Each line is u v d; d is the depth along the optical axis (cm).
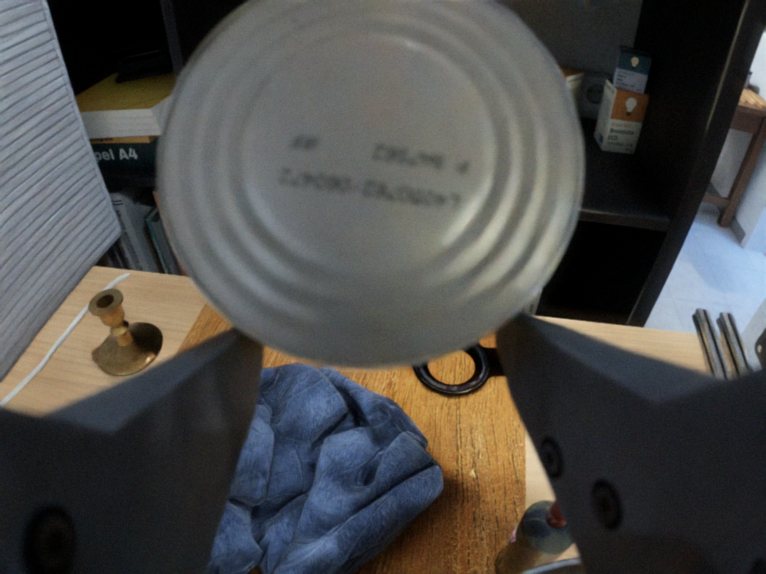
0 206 49.1
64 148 58.7
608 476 6.4
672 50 58.3
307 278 7.8
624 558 6.0
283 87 7.9
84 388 51.7
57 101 55.4
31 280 56.1
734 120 212.4
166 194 8.0
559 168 7.8
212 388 8.0
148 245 91.2
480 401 50.2
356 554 33.8
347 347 7.8
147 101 66.5
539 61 7.9
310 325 7.8
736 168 248.5
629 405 5.9
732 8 41.5
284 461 41.9
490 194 7.9
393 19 8.0
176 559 6.5
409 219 7.8
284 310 7.9
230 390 8.8
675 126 58.5
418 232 7.8
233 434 8.8
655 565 5.3
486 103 7.9
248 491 38.1
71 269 63.9
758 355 38.6
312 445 44.6
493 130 7.9
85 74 79.3
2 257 50.5
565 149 7.8
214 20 62.1
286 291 7.8
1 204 49.2
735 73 44.2
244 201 7.9
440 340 7.8
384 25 8.0
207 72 8.0
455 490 42.8
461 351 55.4
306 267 7.9
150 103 65.7
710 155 51.7
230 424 8.7
